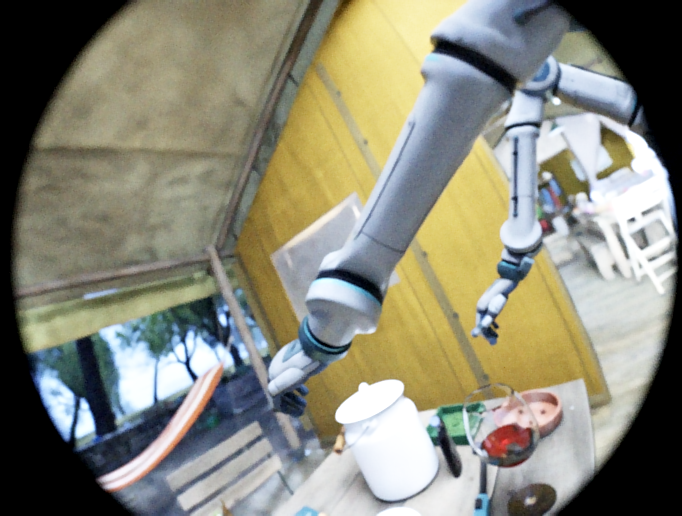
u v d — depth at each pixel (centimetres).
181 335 1276.9
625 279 274.0
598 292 286.5
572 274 396.8
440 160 20.4
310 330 32.5
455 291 176.0
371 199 24.3
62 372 908.4
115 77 137.7
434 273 181.4
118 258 223.2
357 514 58.2
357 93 192.3
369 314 27.2
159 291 270.0
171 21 139.2
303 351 33.7
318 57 204.6
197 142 207.3
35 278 174.6
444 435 58.1
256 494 223.2
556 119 697.2
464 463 59.3
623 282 270.6
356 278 27.9
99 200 179.7
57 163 142.8
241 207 290.6
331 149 211.1
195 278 304.6
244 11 165.2
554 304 146.7
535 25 15.3
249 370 671.9
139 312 248.0
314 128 216.6
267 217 259.5
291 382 34.3
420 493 56.5
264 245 267.3
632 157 765.9
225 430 471.7
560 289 145.3
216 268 284.2
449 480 56.3
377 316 28.4
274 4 176.0
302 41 203.7
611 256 294.5
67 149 142.3
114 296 238.4
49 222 161.5
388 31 172.3
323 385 252.8
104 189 177.2
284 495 206.4
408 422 60.3
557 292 145.3
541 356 153.6
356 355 227.3
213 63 175.2
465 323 175.4
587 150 669.5
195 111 189.4
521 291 155.4
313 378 258.2
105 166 167.4
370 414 59.0
